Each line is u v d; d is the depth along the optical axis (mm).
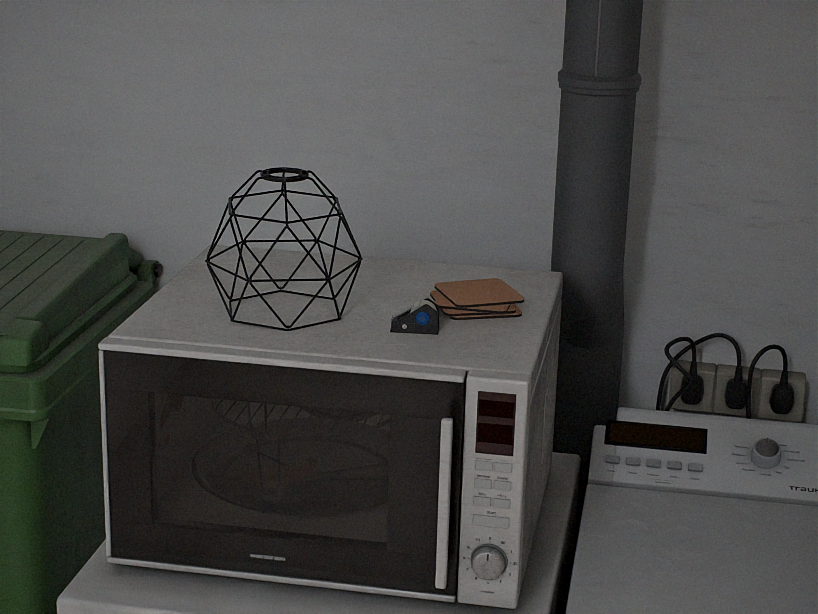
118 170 2663
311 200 2600
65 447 2393
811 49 2344
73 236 2592
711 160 2429
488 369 1813
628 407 2586
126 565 1981
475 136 2503
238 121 2587
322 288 1900
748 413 2449
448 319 1978
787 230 2436
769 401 2489
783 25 2343
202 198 2644
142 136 2634
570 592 1945
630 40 2200
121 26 2582
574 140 2246
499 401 1788
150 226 2682
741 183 2430
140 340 1873
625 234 2318
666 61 2398
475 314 1980
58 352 2291
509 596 1865
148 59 2589
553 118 2465
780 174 2412
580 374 2462
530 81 2455
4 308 2281
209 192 2638
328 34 2506
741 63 2374
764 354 2505
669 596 1941
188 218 2661
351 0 2481
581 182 2257
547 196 2507
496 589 1865
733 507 2189
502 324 1965
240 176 2616
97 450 2533
